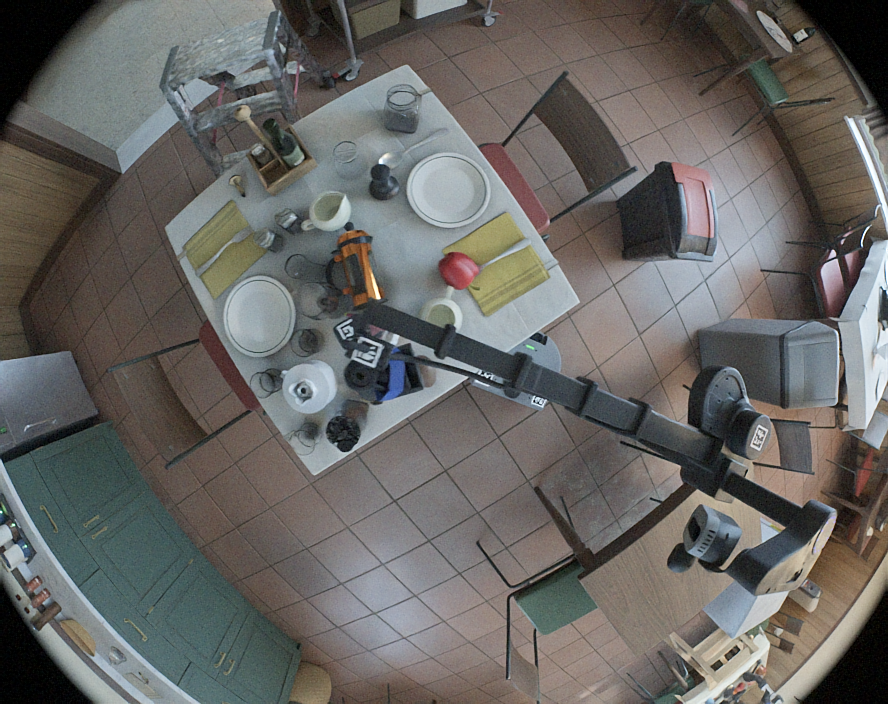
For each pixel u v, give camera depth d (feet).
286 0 3.378
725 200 5.417
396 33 4.162
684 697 4.560
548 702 6.475
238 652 4.063
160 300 4.771
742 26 2.859
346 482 5.329
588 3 4.752
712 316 5.608
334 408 2.737
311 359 2.686
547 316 2.804
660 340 5.542
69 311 4.529
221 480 5.155
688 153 5.259
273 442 5.169
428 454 5.387
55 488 2.816
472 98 4.878
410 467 5.386
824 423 6.399
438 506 5.492
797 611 5.829
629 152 5.174
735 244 5.523
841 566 5.535
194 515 5.167
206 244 2.503
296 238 2.581
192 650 3.298
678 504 3.166
